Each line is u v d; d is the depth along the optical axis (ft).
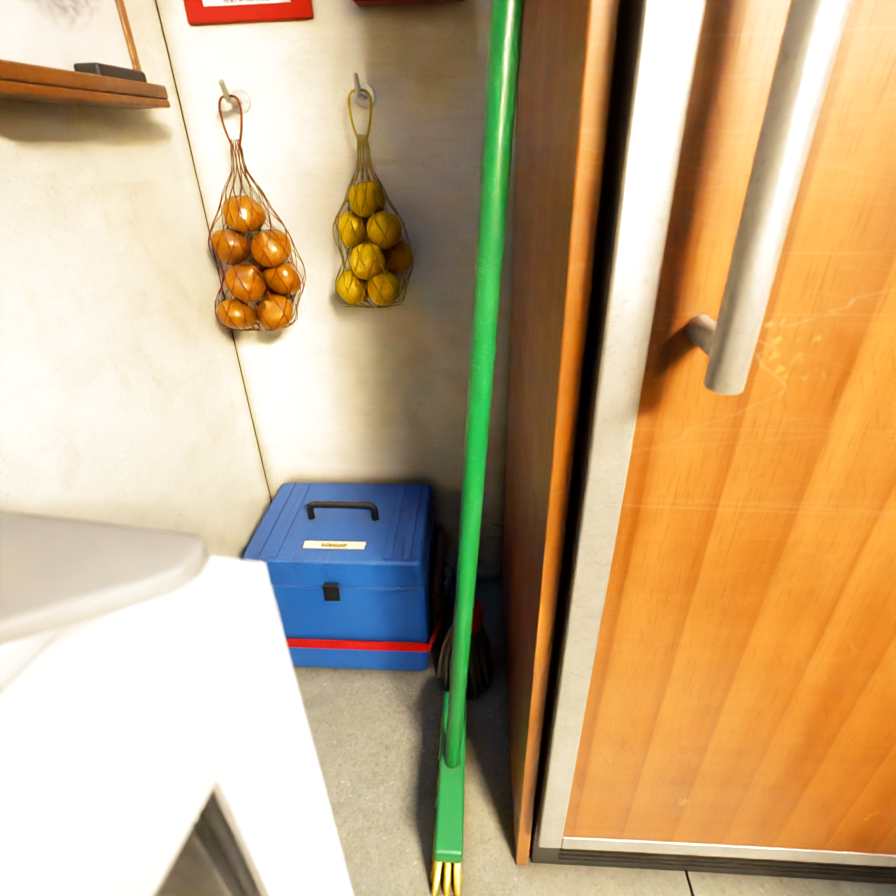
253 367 3.506
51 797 0.331
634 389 1.209
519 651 2.481
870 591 1.473
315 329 3.351
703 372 1.182
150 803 0.379
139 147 2.441
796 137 0.778
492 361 1.590
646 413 1.240
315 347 3.411
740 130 0.949
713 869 2.549
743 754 1.888
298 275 3.007
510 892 2.531
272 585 3.249
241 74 2.688
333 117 2.761
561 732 1.877
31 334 1.852
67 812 0.323
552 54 1.411
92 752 0.355
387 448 3.759
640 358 1.171
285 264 2.944
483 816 2.819
